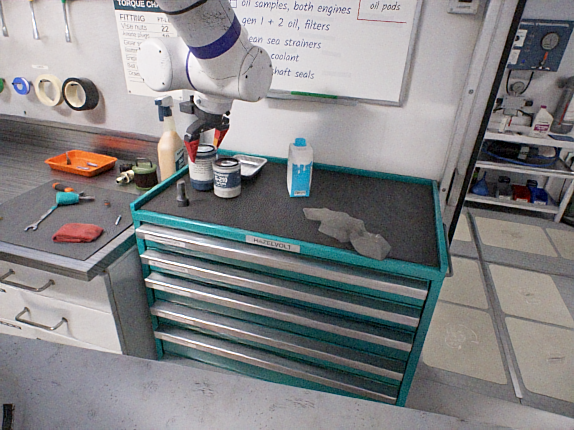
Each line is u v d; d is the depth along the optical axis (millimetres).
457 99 1039
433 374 1730
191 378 516
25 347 550
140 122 1343
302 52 1089
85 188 1217
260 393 500
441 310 2098
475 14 940
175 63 714
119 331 1025
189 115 1296
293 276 902
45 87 1413
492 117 3211
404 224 936
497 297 2218
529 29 2783
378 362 928
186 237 913
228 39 617
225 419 467
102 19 1222
